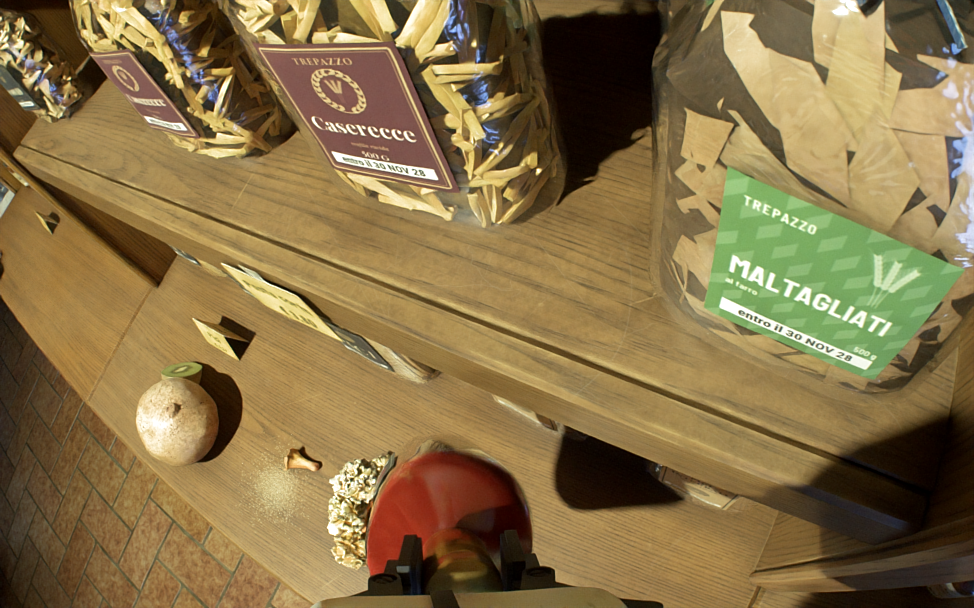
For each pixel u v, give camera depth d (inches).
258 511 23.77
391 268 10.60
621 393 8.49
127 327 31.36
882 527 6.65
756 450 7.53
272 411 25.82
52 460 75.38
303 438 24.79
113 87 18.70
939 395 6.83
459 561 8.36
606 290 9.28
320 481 23.68
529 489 21.35
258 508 23.84
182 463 23.99
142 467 69.62
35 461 76.60
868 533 7.25
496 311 9.65
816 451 7.29
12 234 42.92
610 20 12.24
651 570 18.77
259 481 24.41
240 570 59.66
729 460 7.65
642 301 9.03
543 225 10.14
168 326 30.16
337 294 10.67
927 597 14.52
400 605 6.12
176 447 23.44
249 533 23.40
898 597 15.05
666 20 11.83
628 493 20.27
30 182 21.93
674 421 8.08
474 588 8.31
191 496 24.98
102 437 74.06
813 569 10.61
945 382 6.87
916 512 6.25
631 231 9.63
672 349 8.56
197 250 13.80
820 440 7.27
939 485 6.16
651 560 18.93
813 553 11.55
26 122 20.51
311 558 22.23
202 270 31.24
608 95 11.14
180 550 62.64
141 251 29.97
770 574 14.50
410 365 22.57
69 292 34.99
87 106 18.89
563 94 11.46
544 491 21.17
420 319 9.96
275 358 27.07
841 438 7.17
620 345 8.82
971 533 4.44
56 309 34.74
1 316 98.58
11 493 75.45
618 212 9.86
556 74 11.78
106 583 63.05
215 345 28.24
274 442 25.08
